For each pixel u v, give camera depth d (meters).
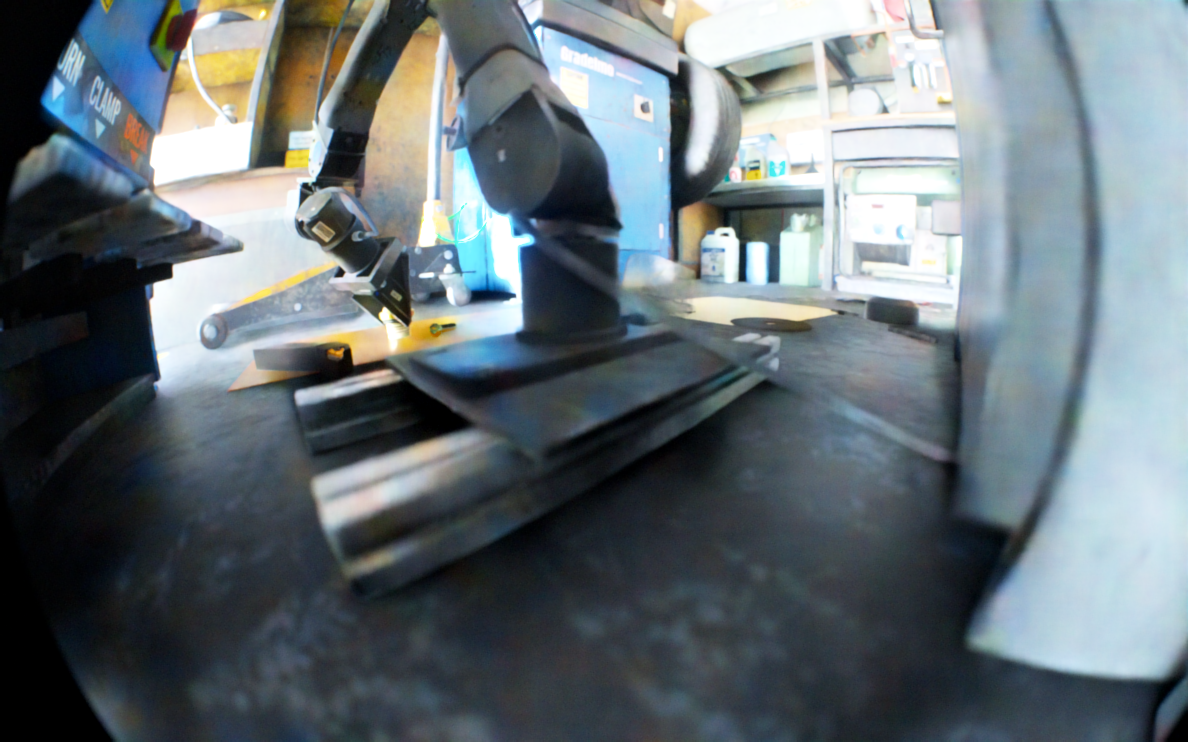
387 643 0.069
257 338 0.553
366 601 0.081
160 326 0.474
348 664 0.059
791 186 1.530
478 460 0.113
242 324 0.533
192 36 0.279
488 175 0.203
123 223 0.058
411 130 1.070
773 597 0.093
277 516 0.106
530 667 0.071
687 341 0.263
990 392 0.057
